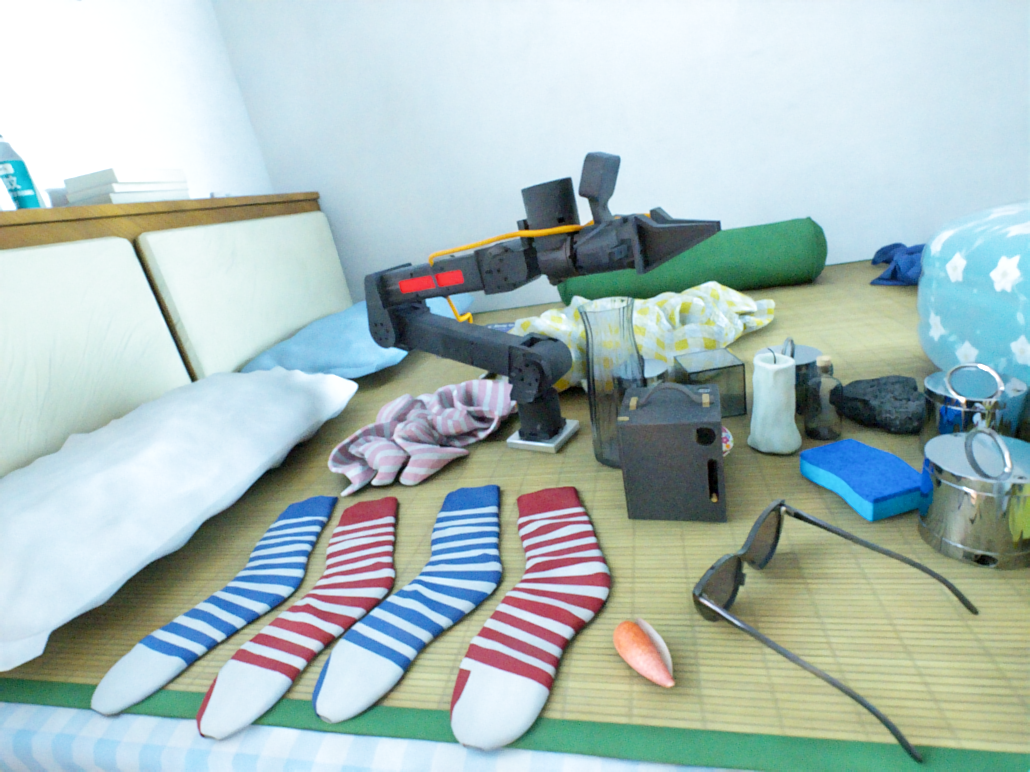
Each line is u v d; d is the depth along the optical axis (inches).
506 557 20.78
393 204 69.16
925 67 52.60
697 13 54.74
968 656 13.63
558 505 22.91
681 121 58.76
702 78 56.81
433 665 16.48
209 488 25.37
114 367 39.28
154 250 43.59
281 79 66.00
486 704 14.51
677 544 19.67
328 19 62.24
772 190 59.50
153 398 42.05
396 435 28.49
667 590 17.63
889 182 56.91
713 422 18.87
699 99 57.61
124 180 43.51
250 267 53.62
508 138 63.16
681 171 60.67
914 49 52.24
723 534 19.72
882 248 52.09
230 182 64.53
